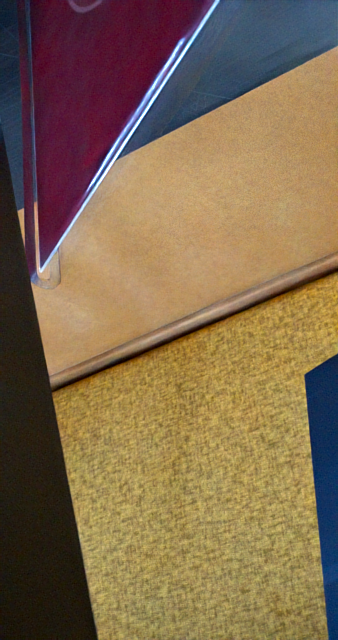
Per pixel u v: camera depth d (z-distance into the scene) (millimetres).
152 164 767
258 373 862
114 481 884
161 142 749
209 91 322
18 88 311
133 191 788
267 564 760
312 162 782
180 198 802
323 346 841
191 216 821
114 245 839
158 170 773
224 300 935
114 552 844
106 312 919
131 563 828
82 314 915
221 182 793
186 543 809
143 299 908
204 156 766
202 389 887
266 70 317
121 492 873
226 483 819
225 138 752
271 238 857
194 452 853
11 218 56
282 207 825
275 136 754
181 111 328
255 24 301
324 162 784
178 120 331
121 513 861
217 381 883
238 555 777
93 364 988
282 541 763
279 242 862
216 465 833
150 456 877
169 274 883
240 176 789
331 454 100
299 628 720
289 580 743
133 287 890
